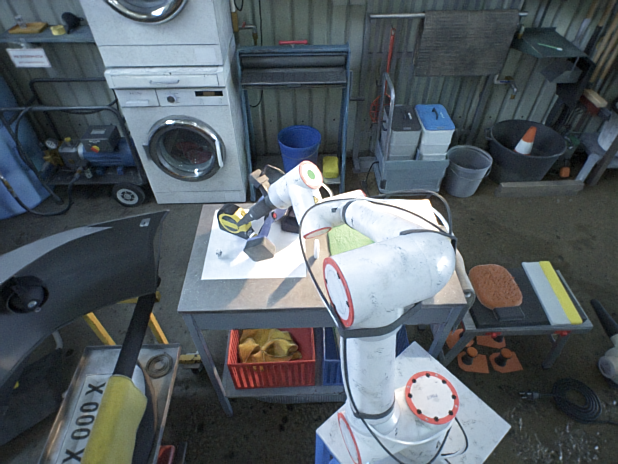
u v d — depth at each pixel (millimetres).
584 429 1643
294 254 1208
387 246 622
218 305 1080
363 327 624
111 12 1796
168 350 1581
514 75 2620
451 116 2827
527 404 1718
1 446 1612
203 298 1096
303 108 2738
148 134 2261
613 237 2418
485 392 1753
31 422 1584
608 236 2424
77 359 1875
